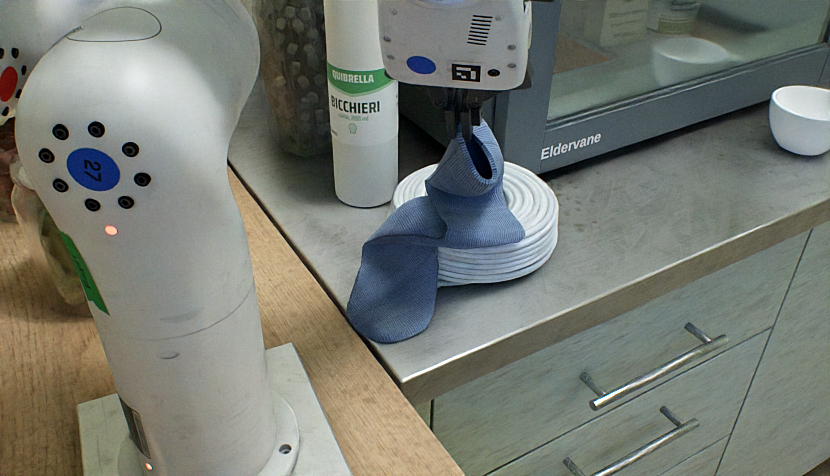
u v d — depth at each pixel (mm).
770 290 939
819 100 947
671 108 917
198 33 375
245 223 800
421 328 660
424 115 932
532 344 685
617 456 960
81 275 395
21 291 706
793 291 978
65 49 334
